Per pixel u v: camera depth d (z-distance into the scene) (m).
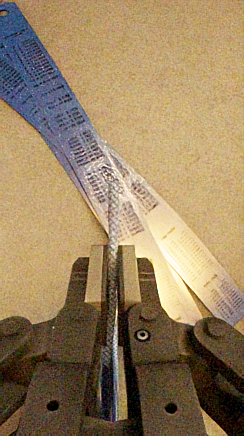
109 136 0.160
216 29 0.145
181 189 0.163
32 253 0.171
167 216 0.163
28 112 0.158
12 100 0.157
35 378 0.057
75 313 0.076
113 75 0.154
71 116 0.156
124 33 0.149
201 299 0.168
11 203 0.167
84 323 0.075
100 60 0.153
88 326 0.074
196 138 0.158
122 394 0.180
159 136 0.159
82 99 0.157
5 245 0.171
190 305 0.170
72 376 0.057
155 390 0.053
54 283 0.173
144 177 0.163
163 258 0.163
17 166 0.164
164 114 0.157
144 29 0.148
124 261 0.097
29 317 0.176
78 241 0.169
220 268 0.165
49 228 0.169
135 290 0.085
